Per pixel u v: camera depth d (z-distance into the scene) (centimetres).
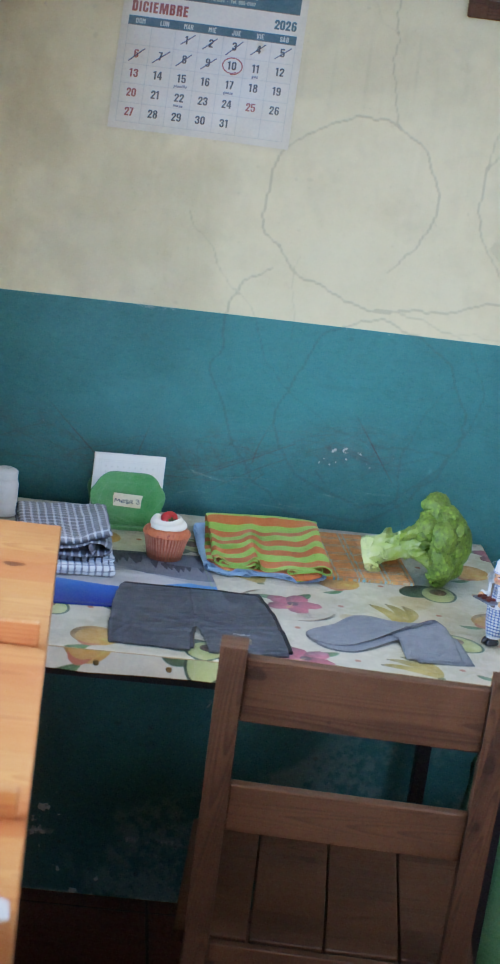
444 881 305.5
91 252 353.1
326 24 344.9
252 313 357.2
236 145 349.6
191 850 305.3
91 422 360.9
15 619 235.0
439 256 356.2
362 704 264.6
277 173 351.1
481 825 268.7
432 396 362.6
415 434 364.3
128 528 350.2
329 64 346.7
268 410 361.9
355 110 349.0
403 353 360.4
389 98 348.7
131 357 358.2
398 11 344.9
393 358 360.5
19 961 356.4
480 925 315.5
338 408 362.4
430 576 337.8
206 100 347.2
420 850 271.5
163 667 296.5
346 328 358.7
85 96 346.1
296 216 353.2
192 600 318.3
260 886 296.7
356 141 350.4
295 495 366.1
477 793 267.1
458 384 362.3
